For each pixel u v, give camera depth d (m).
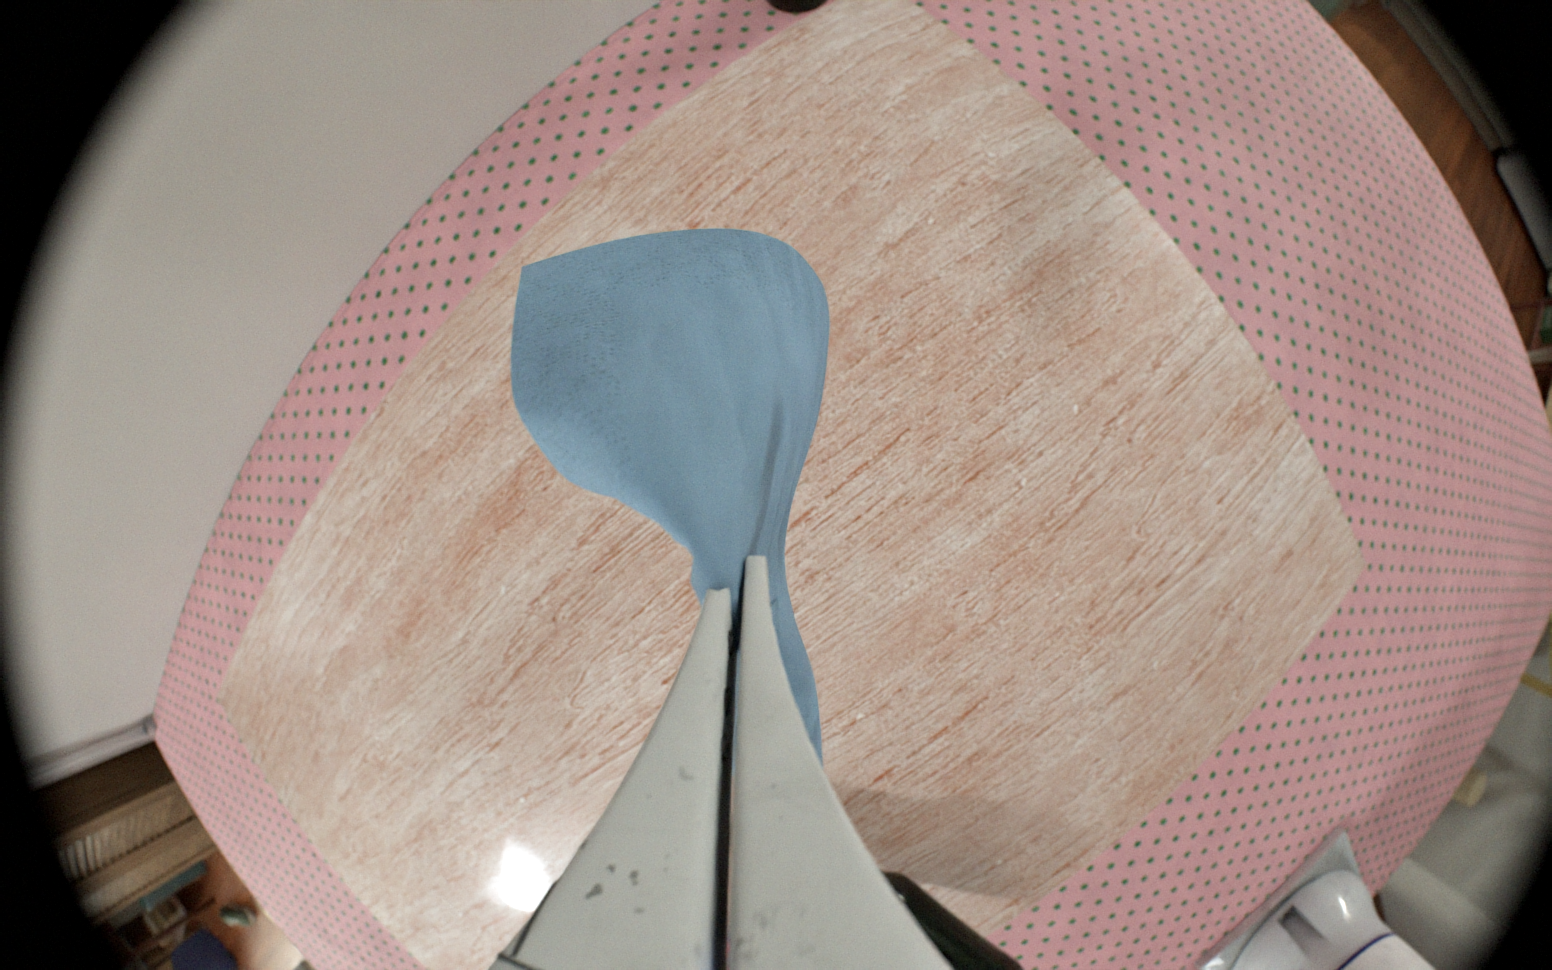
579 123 0.383
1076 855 0.404
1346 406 0.365
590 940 0.054
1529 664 0.703
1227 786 0.394
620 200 0.386
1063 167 0.367
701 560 0.099
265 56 0.167
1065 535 0.387
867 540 0.394
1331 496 0.371
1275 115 0.345
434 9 0.237
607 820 0.066
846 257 0.381
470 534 0.409
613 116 0.382
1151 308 0.371
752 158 0.379
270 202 0.259
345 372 0.408
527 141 0.386
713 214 0.384
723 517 0.104
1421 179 0.331
